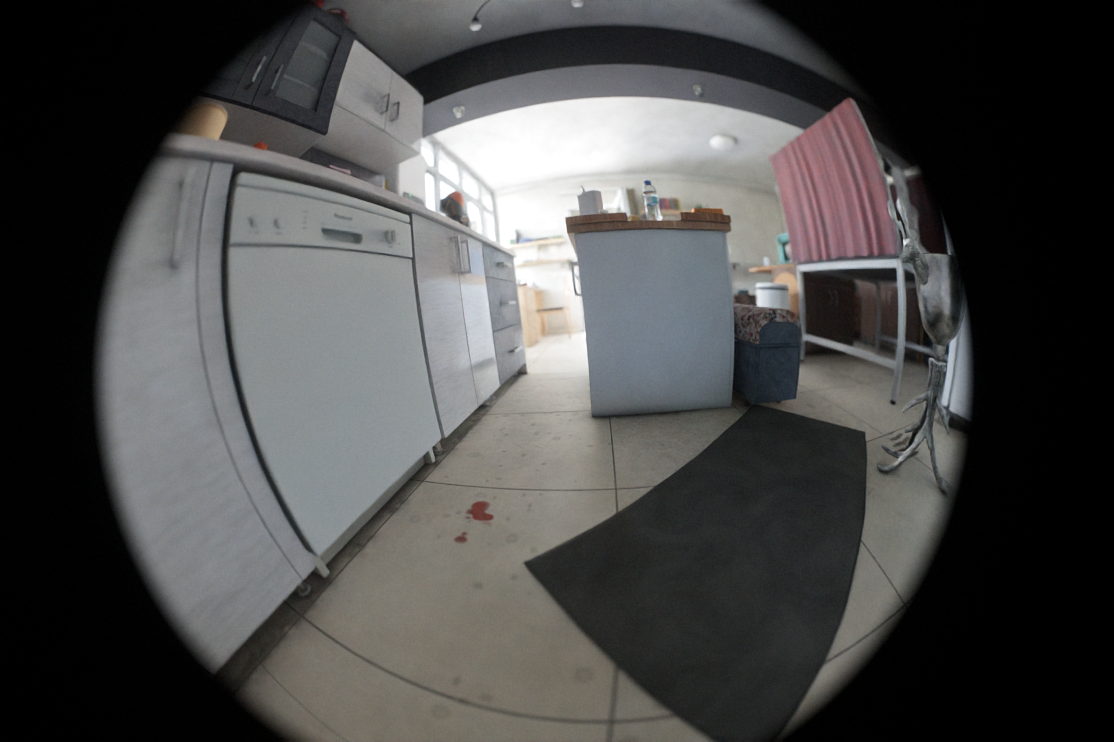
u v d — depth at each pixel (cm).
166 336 14.0
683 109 172.1
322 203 41.8
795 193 107.6
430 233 89.4
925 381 53.2
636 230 98.7
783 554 33.5
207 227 17.7
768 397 93.2
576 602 39.5
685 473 71.6
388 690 19.8
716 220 87.2
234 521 22.3
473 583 46.1
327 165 86.1
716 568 38.3
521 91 123.6
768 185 300.2
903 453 27.5
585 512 65.1
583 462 88.5
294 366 40.3
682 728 11.2
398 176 141.9
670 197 351.2
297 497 36.9
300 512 36.6
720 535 46.1
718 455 75.7
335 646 25.3
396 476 67.7
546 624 35.8
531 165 334.4
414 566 50.0
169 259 12.1
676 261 98.6
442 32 76.4
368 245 59.0
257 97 21.1
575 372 204.5
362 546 54.5
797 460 59.1
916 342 78.6
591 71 101.3
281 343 37.2
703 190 347.3
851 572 18.7
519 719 17.8
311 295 43.8
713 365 105.8
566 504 69.3
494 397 163.8
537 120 219.4
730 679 15.7
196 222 15.1
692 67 78.7
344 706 13.7
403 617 36.1
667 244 97.5
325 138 71.5
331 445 48.0
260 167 23.8
